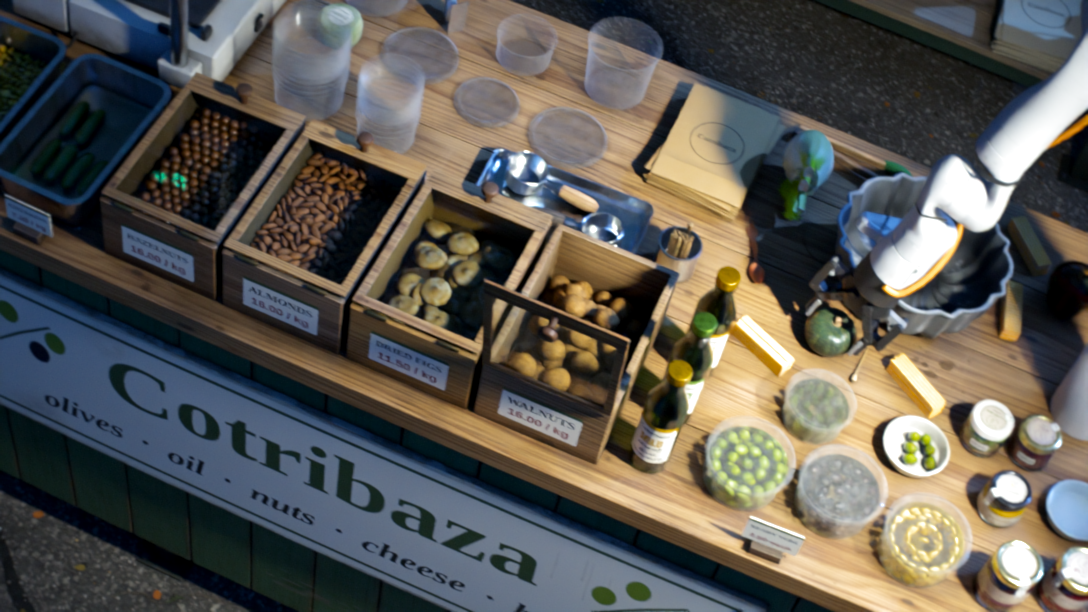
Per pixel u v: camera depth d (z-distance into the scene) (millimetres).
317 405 2356
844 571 2181
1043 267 2522
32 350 2545
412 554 2535
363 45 2623
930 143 3896
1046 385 2411
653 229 2481
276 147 2312
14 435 2817
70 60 2524
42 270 2387
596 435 2176
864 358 2394
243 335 2271
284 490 2546
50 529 3001
